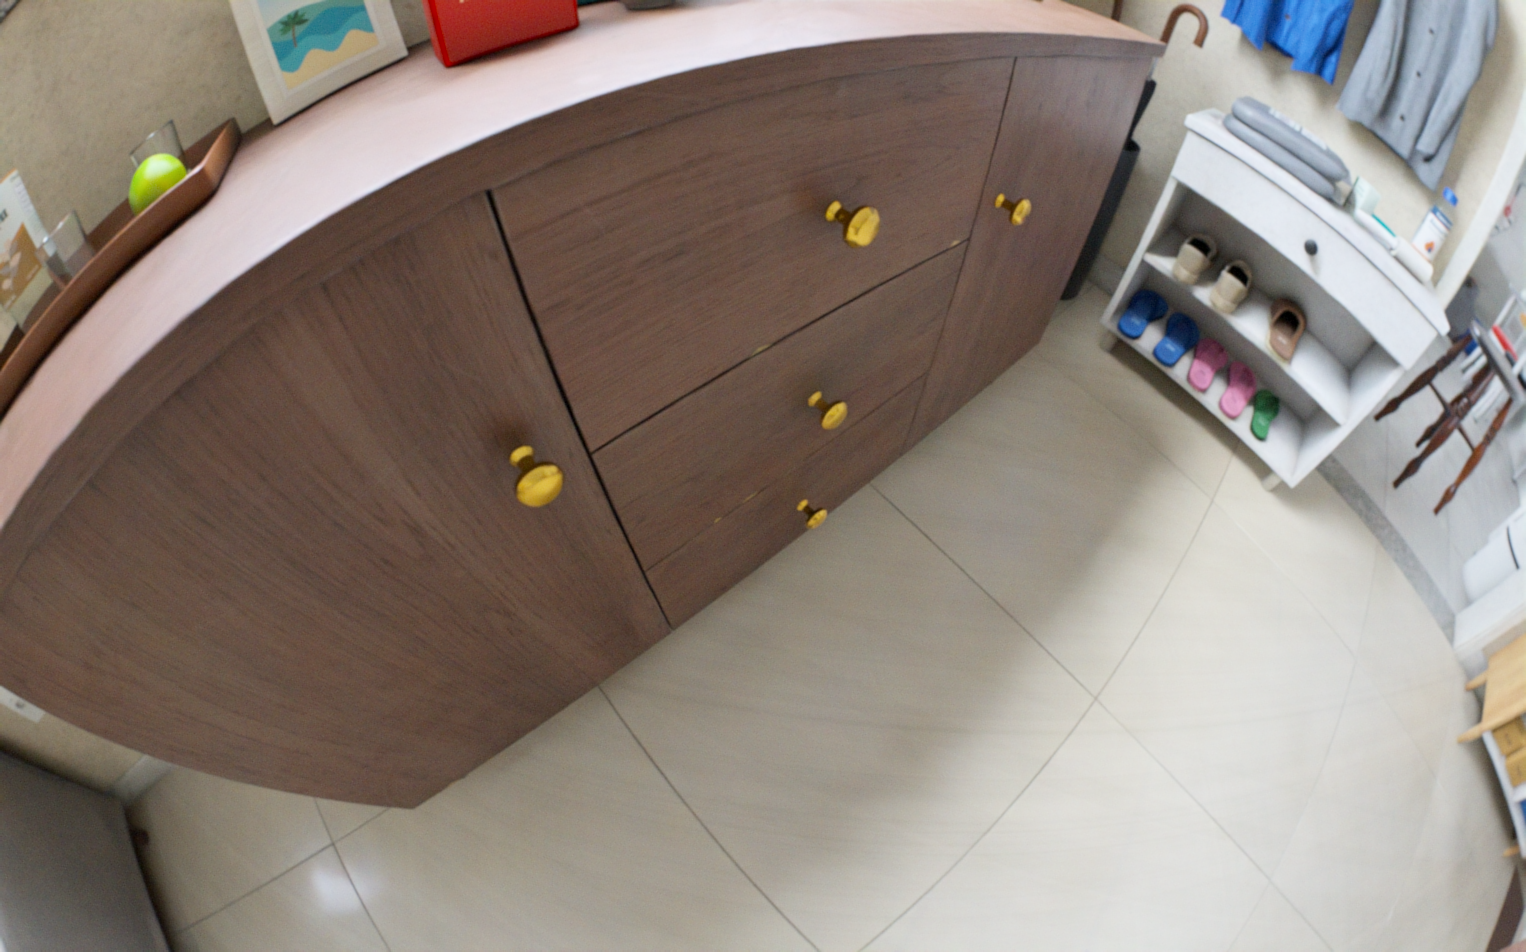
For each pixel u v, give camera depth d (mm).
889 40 271
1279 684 749
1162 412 1145
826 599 904
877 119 333
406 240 196
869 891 637
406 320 221
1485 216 328
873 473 845
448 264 219
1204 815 636
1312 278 687
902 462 1060
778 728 783
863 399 632
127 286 158
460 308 238
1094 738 746
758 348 429
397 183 168
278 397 191
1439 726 565
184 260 157
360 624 315
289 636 270
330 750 366
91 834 290
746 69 235
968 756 748
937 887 633
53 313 131
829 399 573
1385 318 562
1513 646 414
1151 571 913
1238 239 967
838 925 608
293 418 203
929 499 1012
